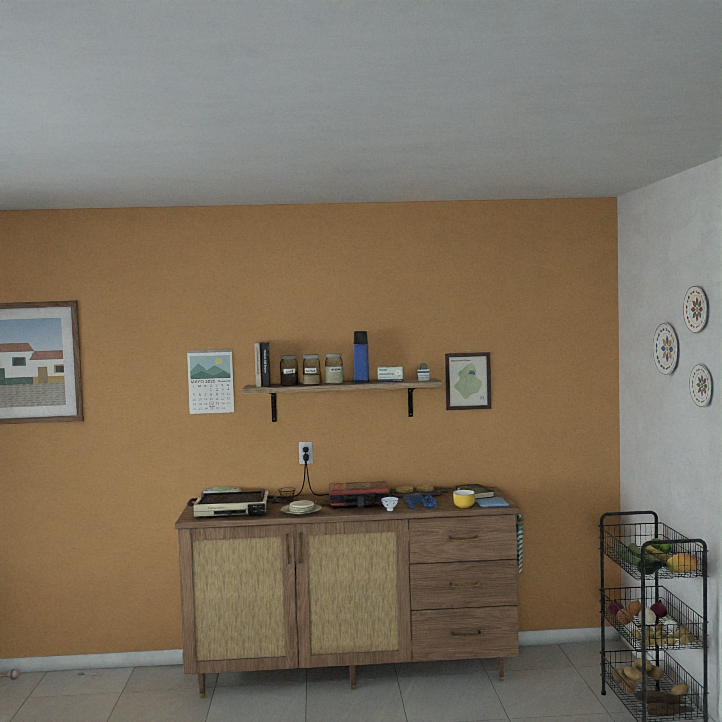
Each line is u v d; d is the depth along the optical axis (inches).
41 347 155.75
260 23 59.79
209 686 150.87
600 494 164.47
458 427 161.90
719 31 64.52
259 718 138.33
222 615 143.18
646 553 124.25
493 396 161.97
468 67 72.15
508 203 159.90
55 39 61.90
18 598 158.59
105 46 63.82
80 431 157.44
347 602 144.41
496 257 160.38
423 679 151.17
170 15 57.69
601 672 141.72
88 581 159.23
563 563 164.84
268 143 101.54
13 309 155.04
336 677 153.05
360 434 160.79
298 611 143.65
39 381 156.10
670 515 141.41
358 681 151.13
